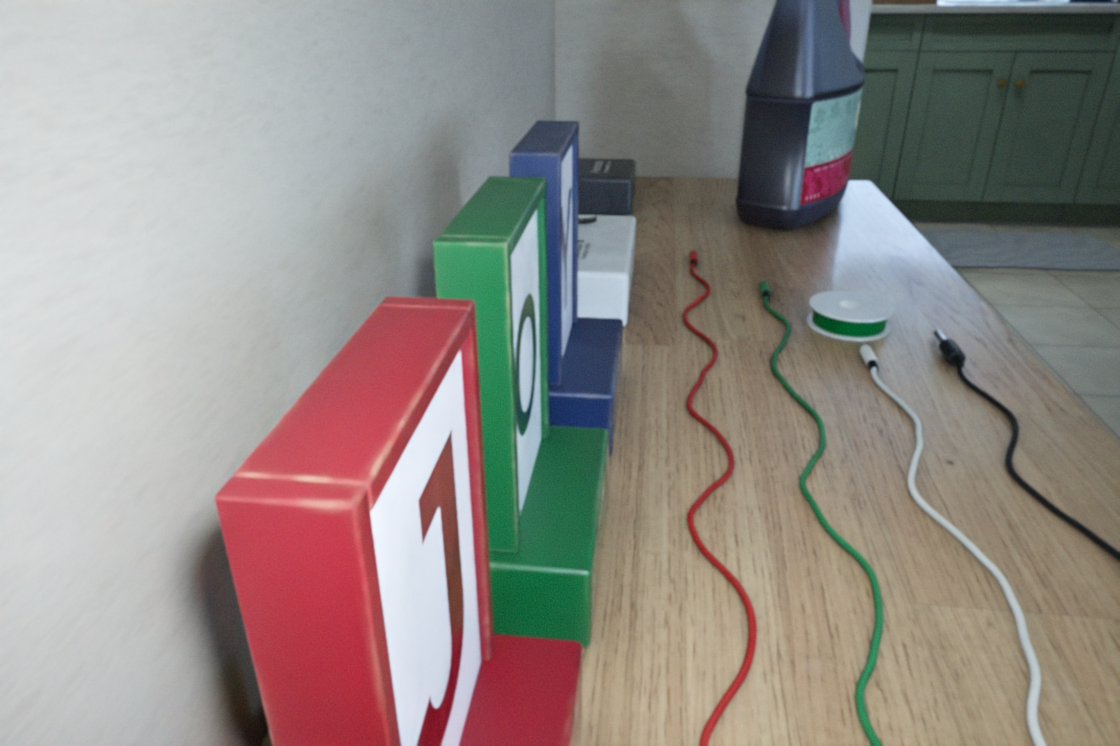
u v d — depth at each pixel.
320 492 0.162
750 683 0.367
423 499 0.220
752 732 0.344
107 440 0.251
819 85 0.918
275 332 0.360
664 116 1.264
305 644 0.177
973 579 0.429
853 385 0.628
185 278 0.288
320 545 0.164
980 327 0.727
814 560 0.443
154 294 0.271
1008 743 0.338
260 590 0.172
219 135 0.306
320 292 0.406
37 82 0.216
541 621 0.381
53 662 0.232
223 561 0.324
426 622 0.232
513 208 0.355
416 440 0.213
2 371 0.209
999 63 3.327
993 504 0.488
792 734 0.343
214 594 0.319
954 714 0.351
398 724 0.195
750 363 0.665
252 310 0.338
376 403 0.196
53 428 0.228
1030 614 0.405
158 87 0.267
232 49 0.312
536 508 0.408
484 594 0.302
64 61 0.225
